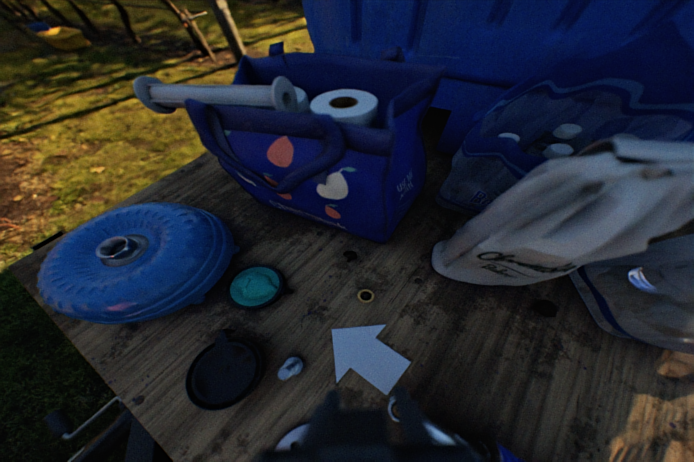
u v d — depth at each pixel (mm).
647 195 184
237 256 467
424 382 328
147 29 3425
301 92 316
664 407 297
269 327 384
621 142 181
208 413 323
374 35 415
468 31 345
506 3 307
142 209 403
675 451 274
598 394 308
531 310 373
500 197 250
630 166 174
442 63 401
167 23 3595
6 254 1155
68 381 827
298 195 359
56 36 2927
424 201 519
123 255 357
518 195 231
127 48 2961
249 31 3044
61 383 819
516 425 296
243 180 438
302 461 106
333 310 393
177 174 629
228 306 409
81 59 2860
